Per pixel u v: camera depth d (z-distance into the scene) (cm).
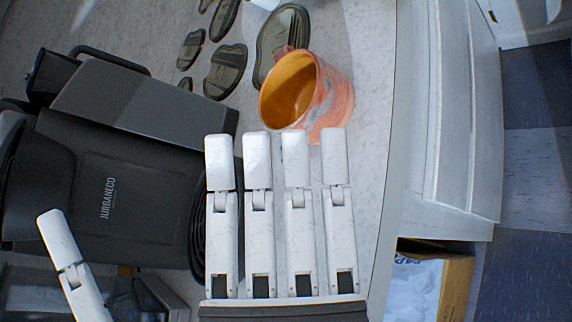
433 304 61.7
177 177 41.9
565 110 68.0
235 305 12.7
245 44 52.3
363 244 26.2
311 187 32.7
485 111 57.7
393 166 27.1
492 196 61.5
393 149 27.2
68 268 12.7
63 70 63.1
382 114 27.9
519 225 72.8
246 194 15.8
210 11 71.9
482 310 74.2
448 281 64.0
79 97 32.5
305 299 12.7
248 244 14.6
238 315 12.0
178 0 82.5
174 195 41.5
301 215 15.0
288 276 14.1
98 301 12.4
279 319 12.0
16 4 54.6
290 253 14.4
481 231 62.0
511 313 67.6
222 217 15.2
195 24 78.4
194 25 78.8
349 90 30.0
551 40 72.6
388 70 28.4
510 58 83.3
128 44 73.6
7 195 19.4
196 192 42.7
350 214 14.9
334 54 34.7
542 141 72.1
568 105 67.5
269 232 14.8
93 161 34.6
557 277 61.5
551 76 72.2
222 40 60.7
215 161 15.5
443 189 38.8
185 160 43.3
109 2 69.5
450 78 42.3
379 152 27.2
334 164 15.3
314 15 39.3
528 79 77.8
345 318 11.8
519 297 67.3
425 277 61.8
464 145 45.8
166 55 80.7
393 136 27.2
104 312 12.3
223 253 14.5
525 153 75.6
